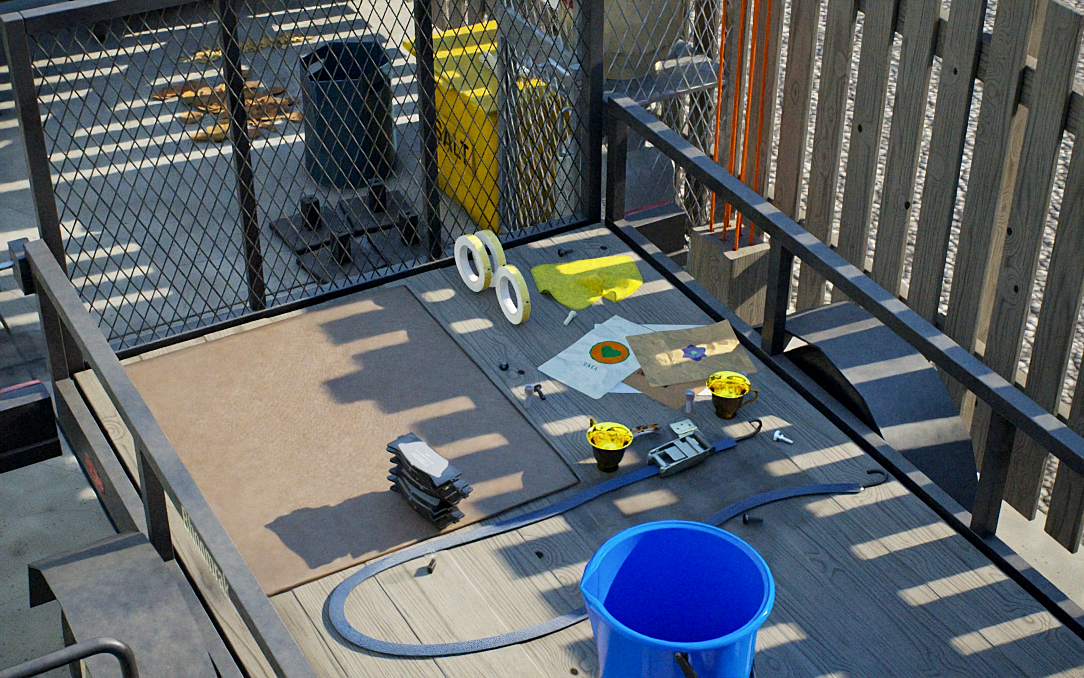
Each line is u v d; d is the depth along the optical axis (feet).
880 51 12.340
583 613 9.290
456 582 9.507
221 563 8.132
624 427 10.311
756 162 13.462
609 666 8.283
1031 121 11.180
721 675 8.120
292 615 9.297
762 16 13.502
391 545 9.740
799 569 9.631
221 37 10.617
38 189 10.421
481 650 9.078
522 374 11.125
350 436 10.560
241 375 11.070
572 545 9.774
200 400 10.844
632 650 8.055
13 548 12.192
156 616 8.954
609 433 10.343
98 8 10.068
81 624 8.870
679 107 14.965
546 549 9.744
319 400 10.859
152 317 14.609
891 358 10.924
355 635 9.139
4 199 16.224
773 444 10.550
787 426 10.694
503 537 9.833
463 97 15.048
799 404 10.883
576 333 11.533
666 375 11.111
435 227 12.084
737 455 10.449
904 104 12.266
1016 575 9.595
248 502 10.033
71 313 9.861
